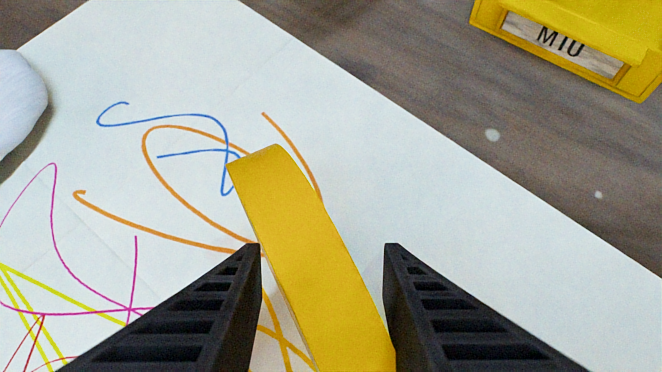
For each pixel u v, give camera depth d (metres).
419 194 0.244
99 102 0.272
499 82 0.276
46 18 0.303
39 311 0.220
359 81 0.277
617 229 0.235
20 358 0.211
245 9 0.303
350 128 0.262
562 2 0.298
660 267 0.226
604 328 0.213
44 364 0.210
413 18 0.299
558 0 0.299
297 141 0.259
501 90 0.273
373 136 0.260
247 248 0.130
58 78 0.280
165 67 0.283
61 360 0.210
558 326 0.214
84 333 0.215
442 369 0.076
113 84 0.278
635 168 0.250
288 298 0.112
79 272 0.228
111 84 0.278
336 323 0.112
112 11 0.304
